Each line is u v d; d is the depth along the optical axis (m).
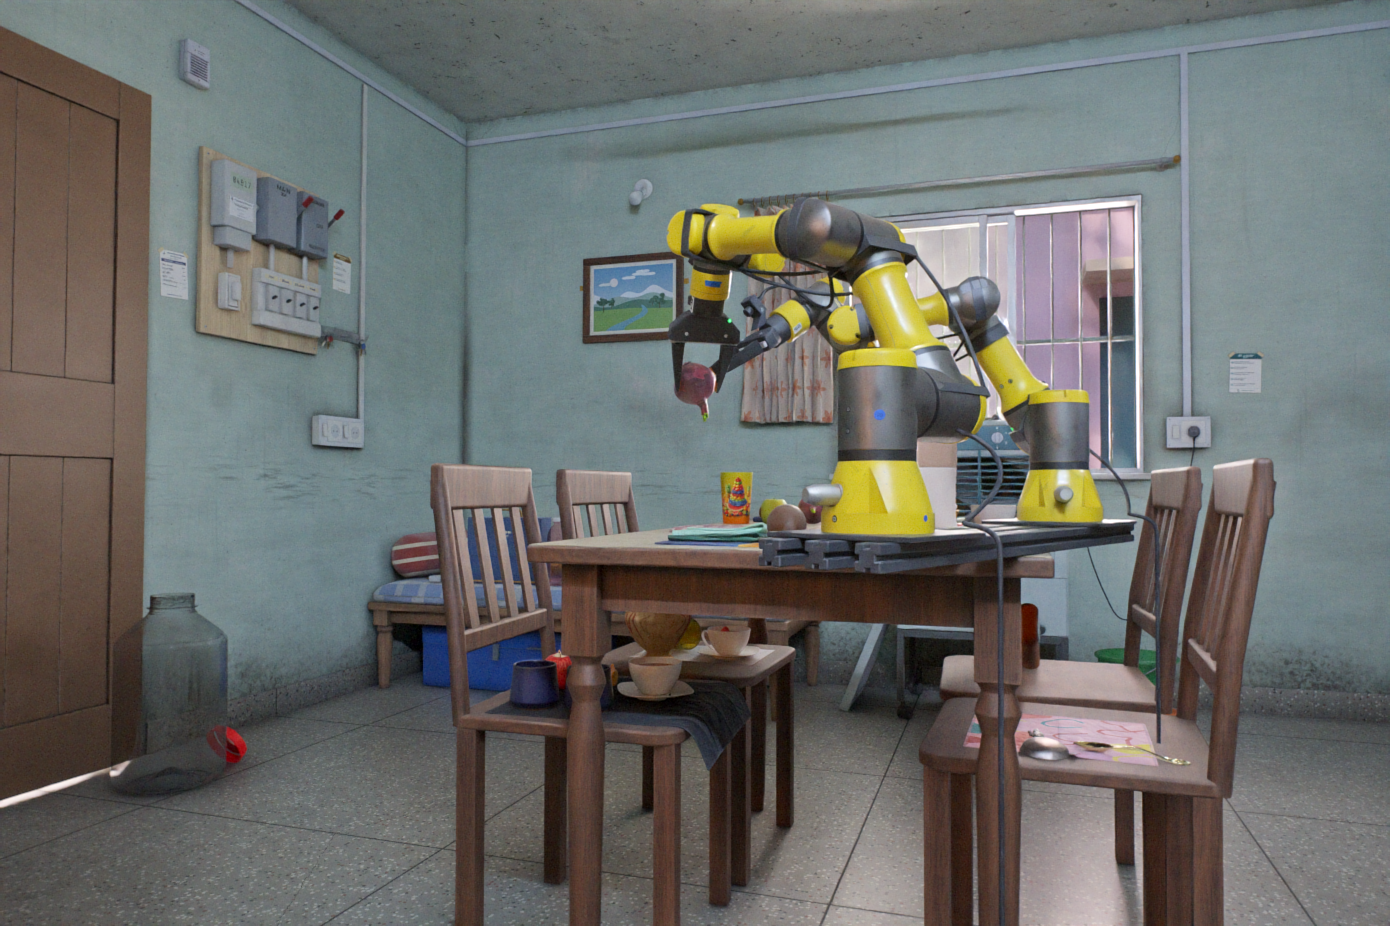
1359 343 3.472
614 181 4.444
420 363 4.335
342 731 3.244
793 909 1.881
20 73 2.534
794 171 4.168
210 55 3.198
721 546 1.399
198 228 3.141
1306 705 3.490
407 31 3.766
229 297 3.195
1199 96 3.661
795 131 4.171
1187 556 1.759
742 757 1.989
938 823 1.415
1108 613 3.719
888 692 3.894
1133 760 1.381
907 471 1.048
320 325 3.616
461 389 4.659
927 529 1.043
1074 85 3.807
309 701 3.623
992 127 3.904
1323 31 3.522
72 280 2.681
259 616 3.395
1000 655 0.990
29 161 2.565
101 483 2.764
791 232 1.173
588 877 1.445
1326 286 3.509
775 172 4.196
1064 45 3.822
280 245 3.421
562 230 4.525
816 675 4.020
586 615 1.446
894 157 4.030
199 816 2.402
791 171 4.173
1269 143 3.581
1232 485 1.443
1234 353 3.600
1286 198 3.559
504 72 4.136
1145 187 3.714
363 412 3.929
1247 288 3.592
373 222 4.018
